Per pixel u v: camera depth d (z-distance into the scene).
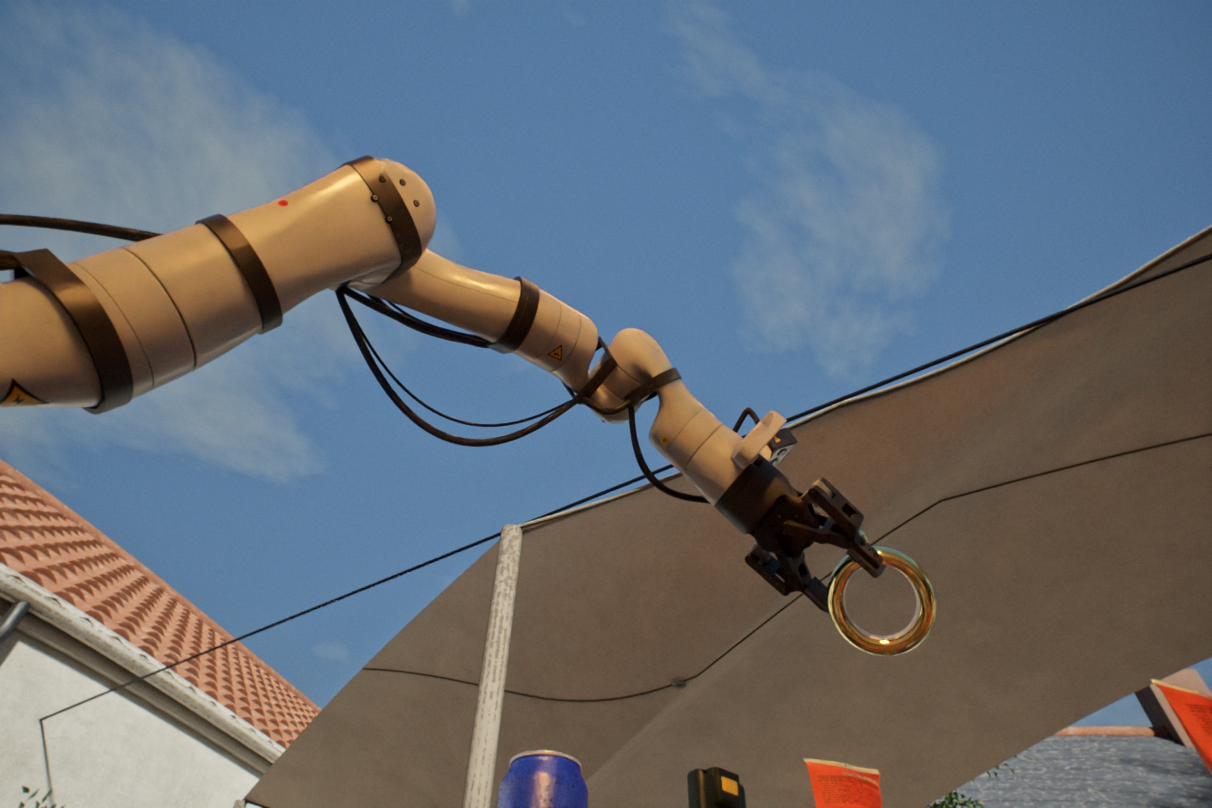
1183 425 2.416
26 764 3.970
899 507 2.567
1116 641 3.004
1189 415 2.393
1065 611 2.961
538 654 3.218
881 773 3.861
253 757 5.320
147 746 4.578
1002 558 2.862
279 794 4.460
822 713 3.623
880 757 3.774
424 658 3.472
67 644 4.155
